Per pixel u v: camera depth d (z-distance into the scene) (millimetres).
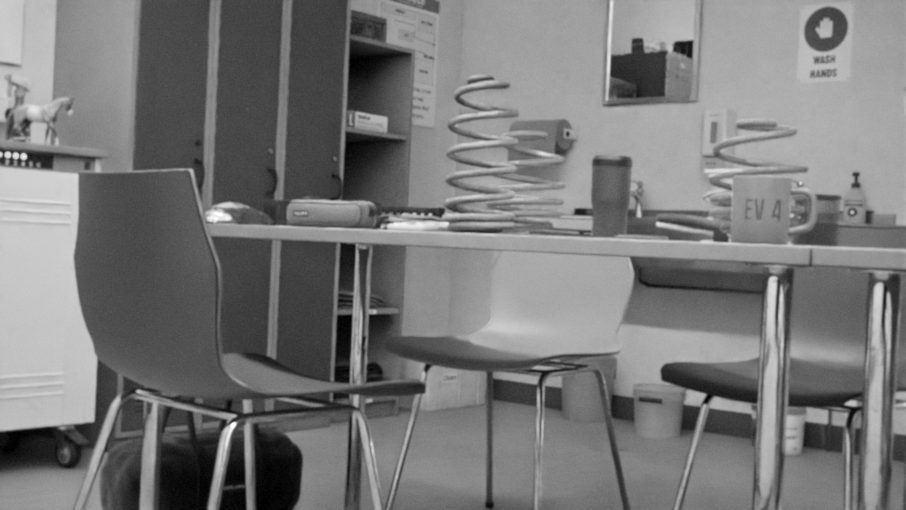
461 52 5641
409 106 4777
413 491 3364
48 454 3659
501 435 4442
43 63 3956
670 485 3628
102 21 3802
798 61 4552
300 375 2190
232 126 4012
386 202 4847
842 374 2590
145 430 2443
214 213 2400
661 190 4926
